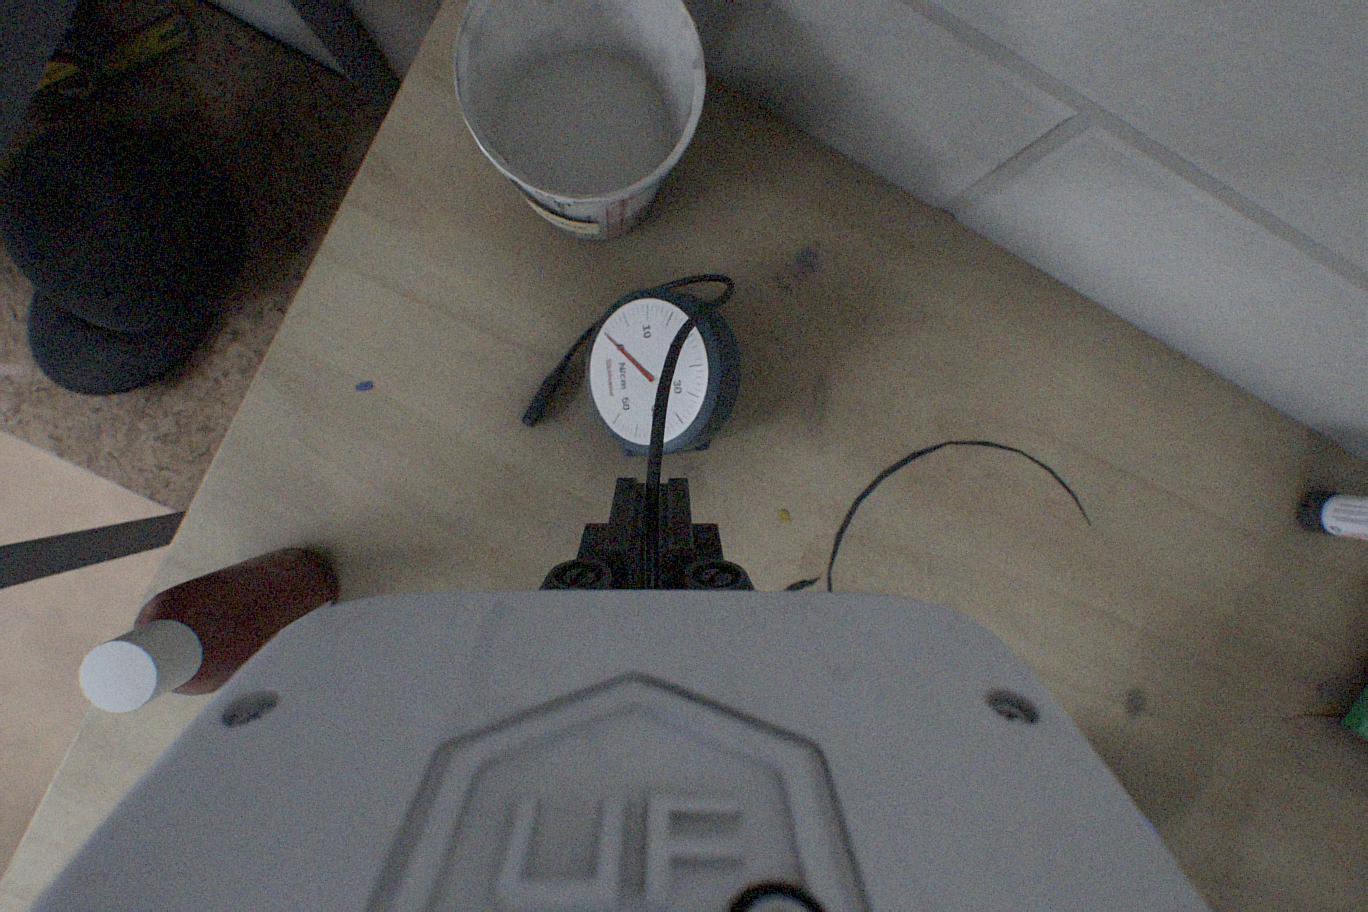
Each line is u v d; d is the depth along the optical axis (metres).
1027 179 0.307
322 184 0.679
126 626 1.206
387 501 0.354
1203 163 0.249
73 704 1.207
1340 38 0.185
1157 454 0.389
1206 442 0.391
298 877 0.050
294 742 0.064
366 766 0.060
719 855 0.051
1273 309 0.309
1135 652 0.396
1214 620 0.399
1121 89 0.236
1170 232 0.294
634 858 0.052
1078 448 0.384
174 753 0.064
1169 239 0.299
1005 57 0.250
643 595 0.088
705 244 0.359
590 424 0.360
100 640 1.204
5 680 1.195
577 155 0.312
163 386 0.679
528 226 0.351
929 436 0.377
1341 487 0.400
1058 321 0.378
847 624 0.082
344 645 0.078
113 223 0.562
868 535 0.377
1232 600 0.399
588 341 0.357
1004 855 0.053
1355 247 0.251
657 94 0.313
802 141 0.360
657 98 0.313
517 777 0.060
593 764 0.061
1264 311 0.314
